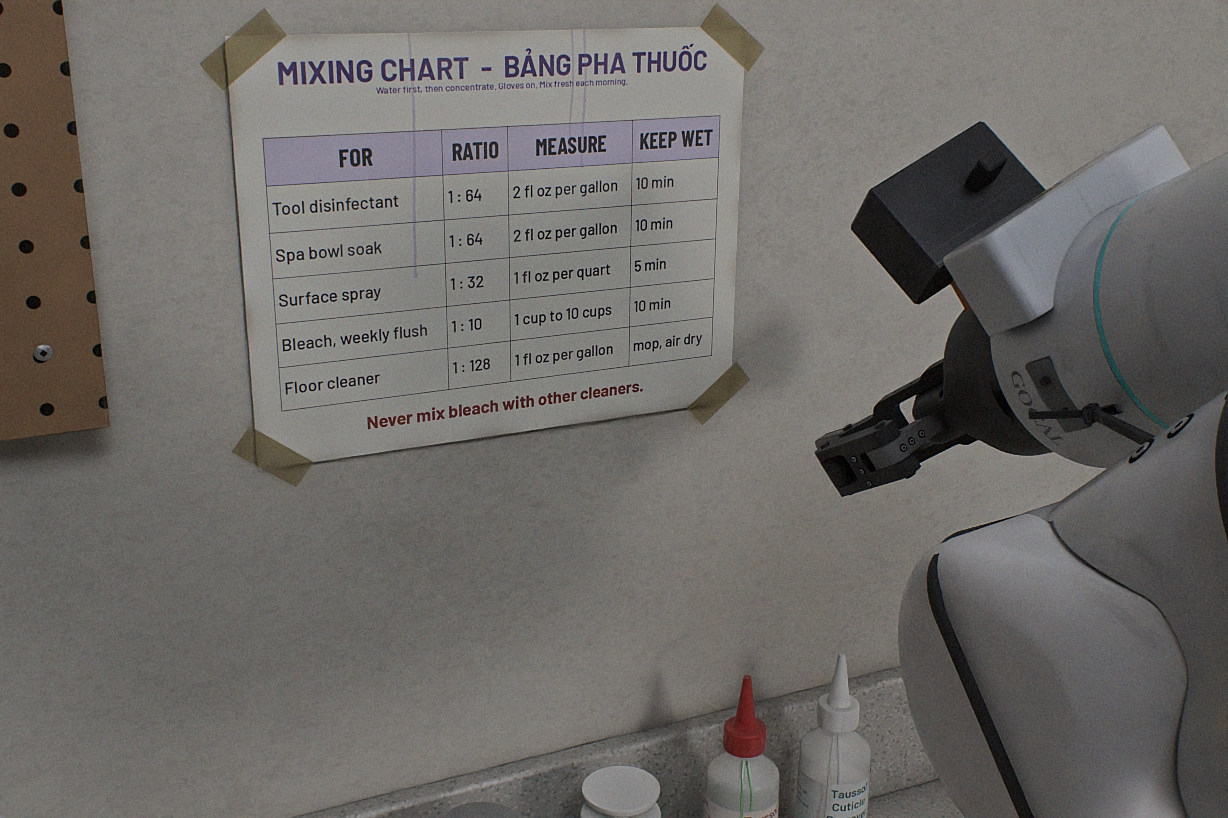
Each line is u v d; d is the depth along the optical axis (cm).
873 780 98.2
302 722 79.7
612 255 79.0
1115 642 34.3
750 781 82.9
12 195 63.0
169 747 76.7
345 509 77.0
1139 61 91.5
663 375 82.8
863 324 88.3
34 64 61.8
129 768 76.1
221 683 76.9
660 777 89.9
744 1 78.2
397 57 70.6
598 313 79.7
